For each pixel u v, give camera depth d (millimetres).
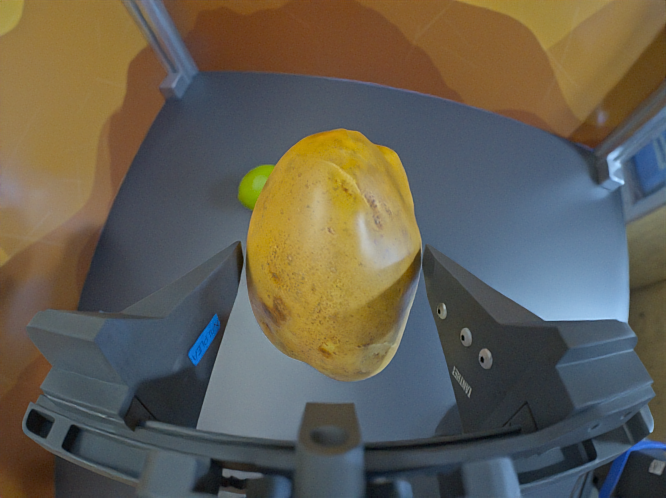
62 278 365
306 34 401
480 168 423
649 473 127
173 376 78
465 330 89
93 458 50
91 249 421
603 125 362
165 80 475
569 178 411
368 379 356
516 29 288
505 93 401
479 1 272
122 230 434
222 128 471
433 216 406
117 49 346
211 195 437
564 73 316
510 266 381
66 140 320
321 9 350
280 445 58
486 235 395
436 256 112
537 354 57
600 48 248
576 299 359
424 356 359
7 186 243
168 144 472
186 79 496
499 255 386
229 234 418
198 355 91
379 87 474
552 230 390
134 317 66
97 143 380
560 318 355
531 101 393
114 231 434
